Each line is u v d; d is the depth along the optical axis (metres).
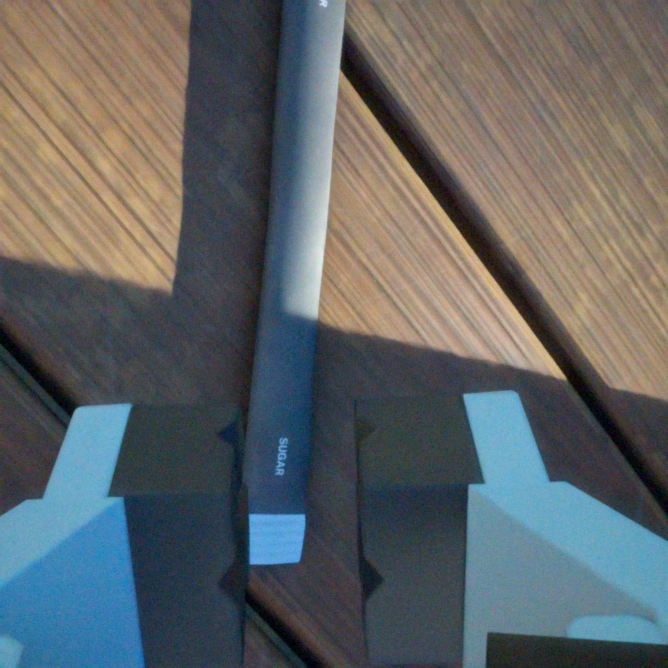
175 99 0.178
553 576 0.080
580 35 0.216
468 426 0.095
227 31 0.182
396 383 0.198
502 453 0.091
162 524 0.089
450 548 0.090
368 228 0.195
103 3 0.173
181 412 0.099
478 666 0.093
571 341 0.217
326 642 0.193
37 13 0.168
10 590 0.077
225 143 0.182
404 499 0.088
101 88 0.173
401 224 0.198
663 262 0.227
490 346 0.207
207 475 0.090
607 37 0.219
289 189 0.181
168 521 0.089
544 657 0.056
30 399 0.169
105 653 0.089
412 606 0.093
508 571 0.085
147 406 0.100
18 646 0.070
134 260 0.176
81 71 0.171
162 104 0.177
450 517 0.089
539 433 0.213
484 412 0.097
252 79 0.184
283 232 0.181
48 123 0.169
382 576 0.091
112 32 0.173
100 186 0.173
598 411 0.226
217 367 0.182
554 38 0.213
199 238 0.181
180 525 0.089
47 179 0.169
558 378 0.215
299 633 0.192
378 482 0.088
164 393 0.178
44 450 0.170
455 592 0.092
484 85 0.206
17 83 0.167
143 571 0.091
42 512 0.085
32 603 0.080
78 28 0.171
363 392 0.195
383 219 0.196
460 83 0.203
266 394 0.180
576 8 0.215
